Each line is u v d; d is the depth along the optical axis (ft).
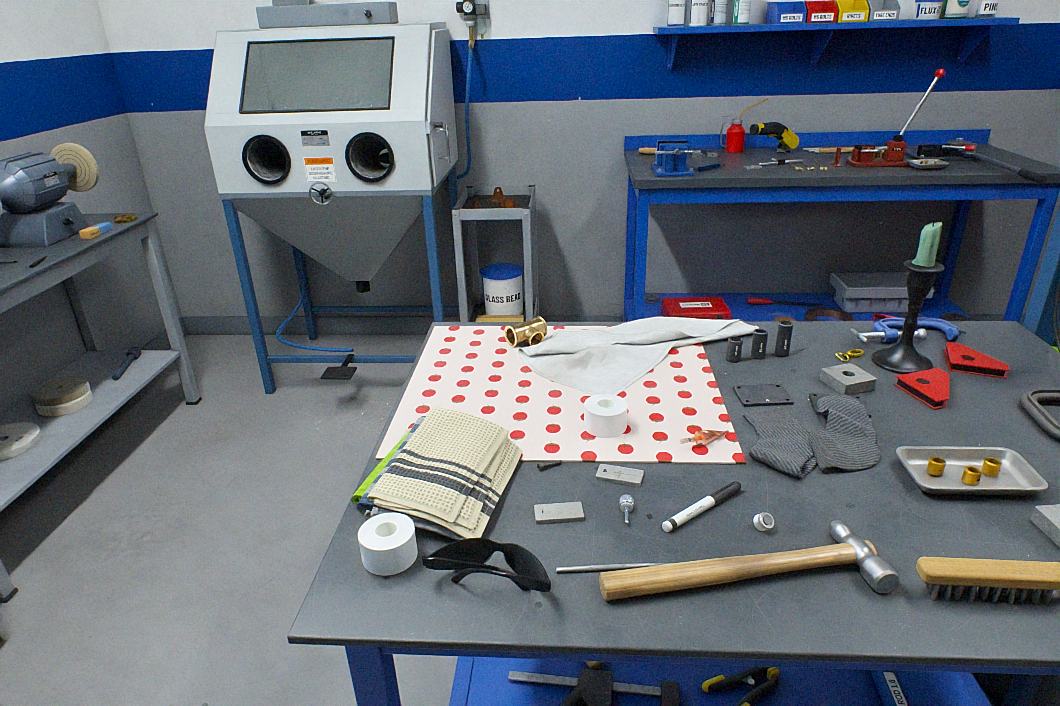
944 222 9.939
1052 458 3.061
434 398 3.699
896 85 9.188
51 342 8.594
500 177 10.087
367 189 8.255
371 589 2.491
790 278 10.465
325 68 9.463
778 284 10.519
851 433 3.250
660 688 4.479
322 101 9.660
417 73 7.999
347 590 2.490
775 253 10.310
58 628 5.979
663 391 3.688
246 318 11.369
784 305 10.062
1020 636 2.213
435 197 10.283
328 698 5.284
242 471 8.002
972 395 3.570
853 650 2.189
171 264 11.052
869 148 8.130
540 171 10.010
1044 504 2.786
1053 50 8.876
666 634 2.270
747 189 8.090
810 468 3.036
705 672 4.630
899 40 8.950
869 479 2.971
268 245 10.797
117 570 6.601
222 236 10.782
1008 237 9.971
